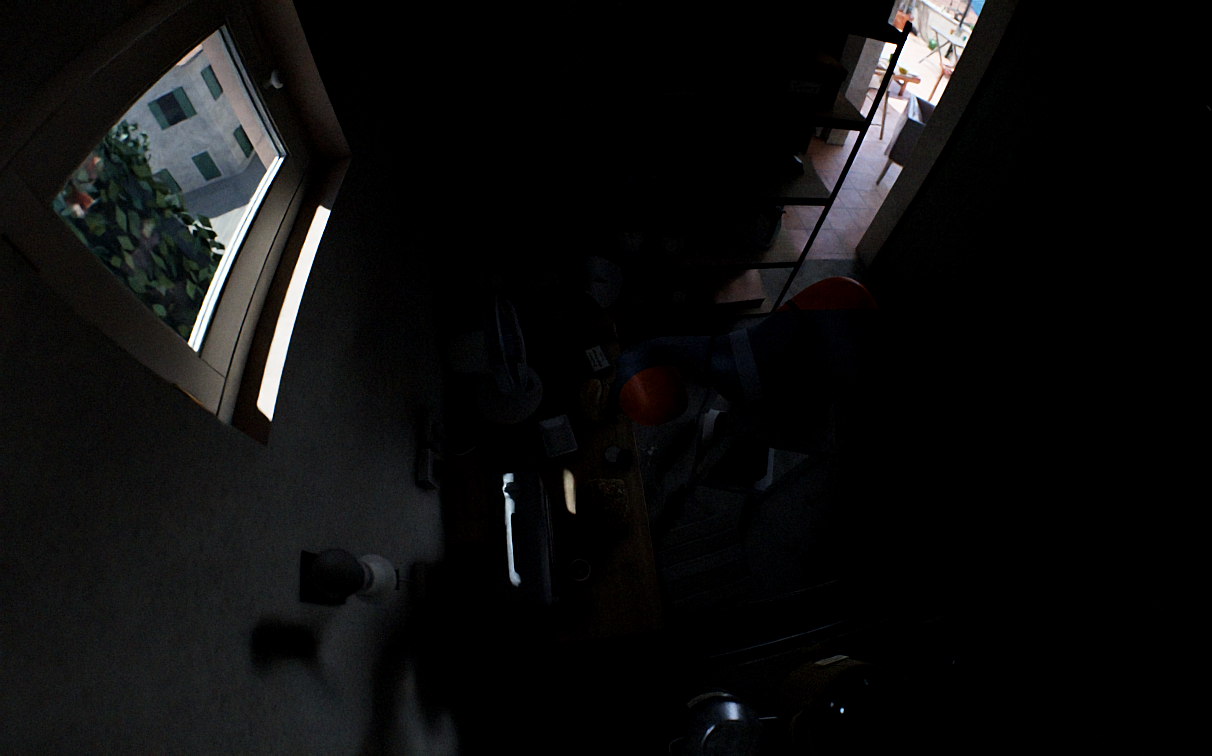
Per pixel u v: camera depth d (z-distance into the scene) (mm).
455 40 1326
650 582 1091
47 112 165
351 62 709
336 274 697
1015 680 977
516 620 1037
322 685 451
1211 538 357
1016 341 1961
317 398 607
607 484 1155
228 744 253
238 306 509
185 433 328
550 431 1272
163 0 265
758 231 2057
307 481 547
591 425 1286
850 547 1920
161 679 213
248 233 532
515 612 1047
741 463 1823
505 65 1452
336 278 696
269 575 418
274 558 436
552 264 1616
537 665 1681
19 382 146
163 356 362
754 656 1456
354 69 726
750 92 1405
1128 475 1188
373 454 786
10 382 137
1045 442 1761
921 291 2328
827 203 1734
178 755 189
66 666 126
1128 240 1124
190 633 269
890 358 2462
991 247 1734
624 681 1651
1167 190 842
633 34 1397
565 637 1018
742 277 2482
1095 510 1374
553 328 1477
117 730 143
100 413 224
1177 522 677
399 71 998
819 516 2005
